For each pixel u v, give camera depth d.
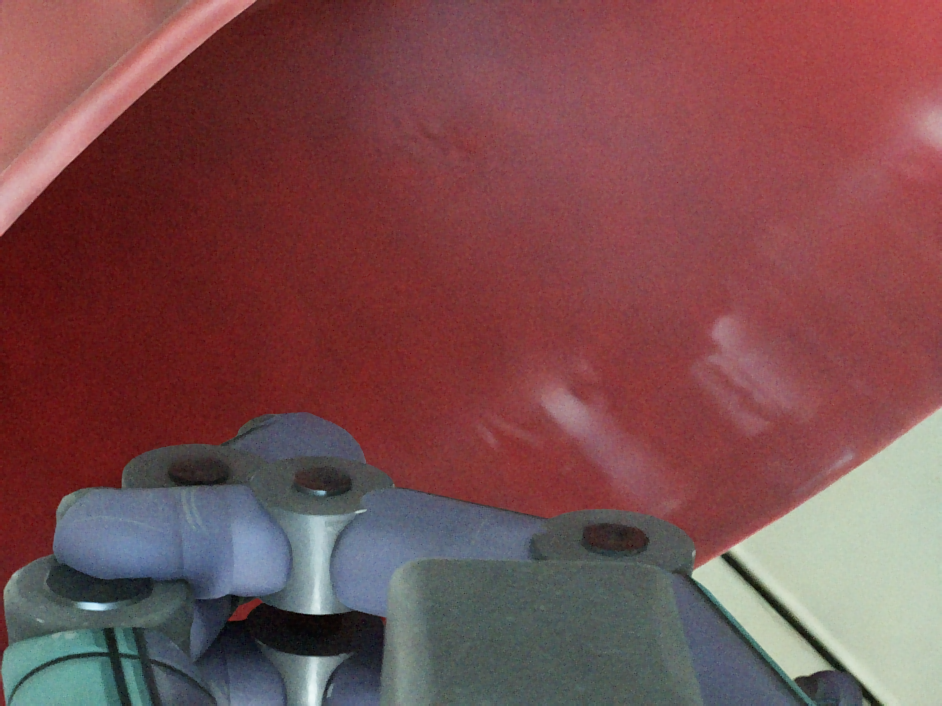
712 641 0.160
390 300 0.470
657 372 0.472
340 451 0.204
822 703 0.420
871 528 0.675
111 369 0.440
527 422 0.469
